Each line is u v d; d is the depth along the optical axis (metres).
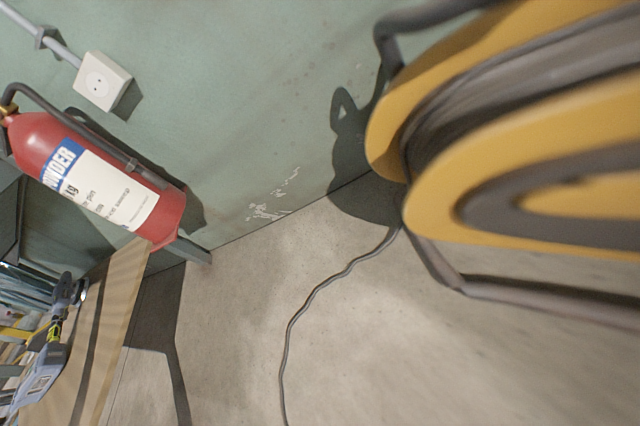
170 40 0.307
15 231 0.758
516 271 0.215
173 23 0.289
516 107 0.133
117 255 0.753
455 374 0.207
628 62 0.120
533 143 0.113
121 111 0.402
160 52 0.321
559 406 0.184
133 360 0.686
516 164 0.125
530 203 0.131
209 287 0.641
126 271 0.568
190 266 0.800
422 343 0.228
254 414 0.315
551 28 0.148
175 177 0.516
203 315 0.581
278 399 0.304
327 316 0.333
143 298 0.935
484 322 0.211
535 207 0.133
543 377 0.189
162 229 0.402
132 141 0.452
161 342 0.640
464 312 0.220
